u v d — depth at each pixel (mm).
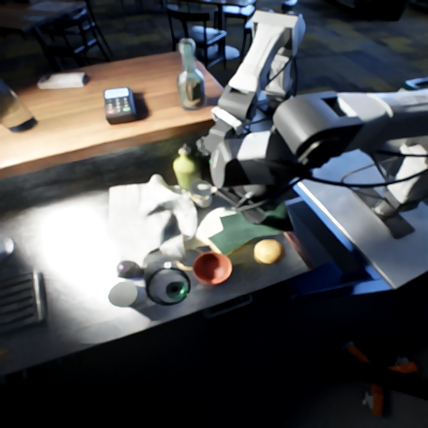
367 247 598
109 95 637
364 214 653
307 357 1189
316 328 1266
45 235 649
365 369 999
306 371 1154
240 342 1231
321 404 1076
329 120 221
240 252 624
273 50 477
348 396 1092
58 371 1147
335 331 1256
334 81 2671
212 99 679
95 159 719
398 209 563
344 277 1187
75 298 556
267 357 1191
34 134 599
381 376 956
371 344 1218
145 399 1089
